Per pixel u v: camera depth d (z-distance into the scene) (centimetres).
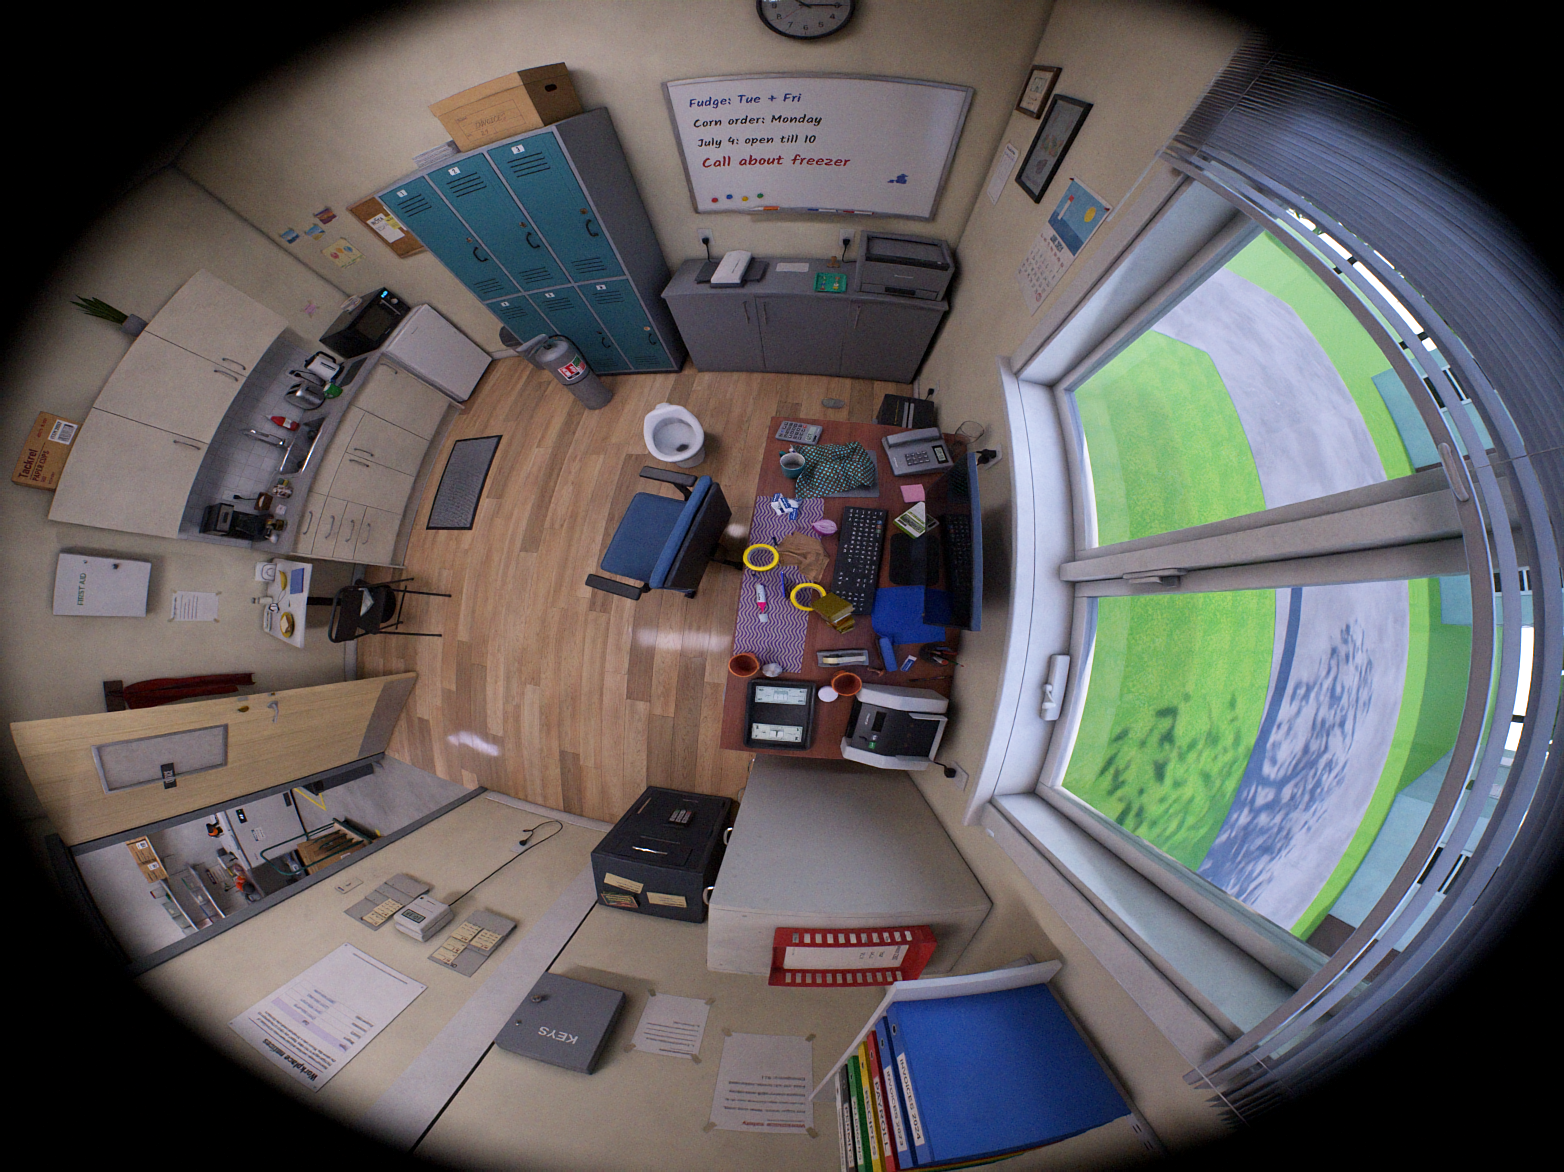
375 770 174.2
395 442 165.9
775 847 77.0
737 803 176.6
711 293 134.2
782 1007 56.2
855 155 69.5
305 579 119.9
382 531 172.7
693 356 191.3
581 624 190.9
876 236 113.2
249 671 103.0
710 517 109.9
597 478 202.5
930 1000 24.3
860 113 47.6
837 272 135.7
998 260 83.7
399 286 114.4
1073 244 47.5
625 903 100.5
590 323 153.0
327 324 104.4
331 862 112.0
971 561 76.1
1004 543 95.6
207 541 79.2
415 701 183.5
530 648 189.0
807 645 116.4
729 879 61.3
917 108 42.1
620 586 126.3
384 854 84.0
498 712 183.4
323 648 160.2
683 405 208.6
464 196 53.2
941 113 42.8
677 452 189.6
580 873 121.3
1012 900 46.7
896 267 113.5
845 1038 41.2
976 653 102.6
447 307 147.5
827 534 115.9
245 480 96.0
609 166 64.4
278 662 124.3
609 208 81.4
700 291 134.2
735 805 176.4
